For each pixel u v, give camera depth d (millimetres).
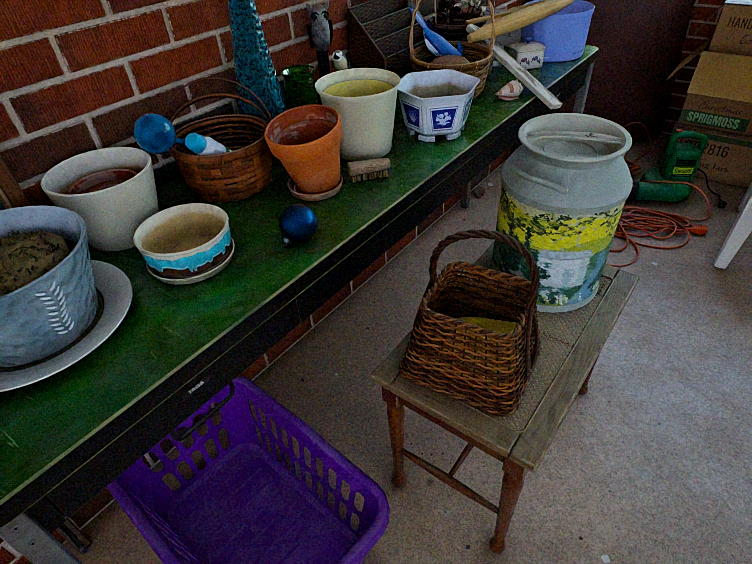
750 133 2184
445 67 1240
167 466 1243
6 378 645
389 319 1766
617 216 989
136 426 664
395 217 970
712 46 2120
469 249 2054
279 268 817
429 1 1595
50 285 618
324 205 961
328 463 1129
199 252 764
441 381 947
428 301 940
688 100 2258
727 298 1756
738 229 1773
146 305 764
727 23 2049
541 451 857
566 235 976
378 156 1091
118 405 622
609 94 2463
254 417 1480
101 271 806
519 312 1023
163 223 853
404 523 1221
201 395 742
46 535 605
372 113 1010
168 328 723
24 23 786
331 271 895
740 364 1534
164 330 720
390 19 1382
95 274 804
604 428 1391
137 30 924
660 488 1253
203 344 695
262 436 1340
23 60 803
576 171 923
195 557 1171
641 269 1900
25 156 854
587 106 2455
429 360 1016
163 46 976
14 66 796
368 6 1346
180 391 705
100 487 653
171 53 990
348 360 1631
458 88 1181
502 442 874
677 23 2385
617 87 2458
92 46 874
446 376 938
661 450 1331
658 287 1818
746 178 2271
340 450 1382
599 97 2452
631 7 2257
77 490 625
